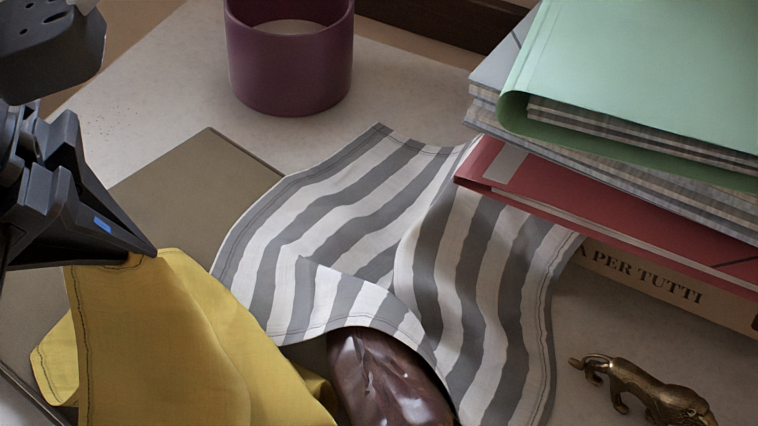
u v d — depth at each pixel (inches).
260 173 32.24
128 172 32.94
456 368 27.86
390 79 36.94
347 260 30.13
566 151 25.53
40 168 19.03
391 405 24.52
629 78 24.07
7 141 18.62
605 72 24.16
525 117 24.83
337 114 35.43
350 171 33.32
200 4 39.81
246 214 30.87
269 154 33.83
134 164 33.22
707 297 26.72
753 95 23.93
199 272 28.37
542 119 24.13
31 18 17.24
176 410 22.68
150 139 34.11
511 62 26.44
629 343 28.83
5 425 26.13
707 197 24.48
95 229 19.91
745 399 27.64
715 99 23.72
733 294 26.22
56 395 25.80
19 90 17.18
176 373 22.42
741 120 23.26
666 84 24.00
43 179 18.92
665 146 23.53
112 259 21.02
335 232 30.32
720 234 25.38
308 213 30.92
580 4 26.09
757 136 22.91
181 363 22.35
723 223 24.45
